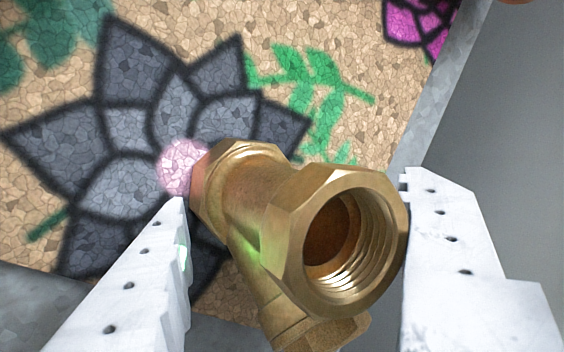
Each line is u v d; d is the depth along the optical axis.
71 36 0.097
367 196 0.083
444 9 0.153
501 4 0.218
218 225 0.109
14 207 0.097
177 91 0.111
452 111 0.213
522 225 0.164
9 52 0.092
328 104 0.135
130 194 0.109
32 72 0.094
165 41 0.107
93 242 0.106
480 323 0.051
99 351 0.063
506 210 0.171
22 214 0.098
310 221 0.073
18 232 0.098
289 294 0.078
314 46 0.129
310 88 0.130
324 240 0.096
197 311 0.123
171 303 0.074
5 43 0.091
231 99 0.118
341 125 0.138
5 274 0.101
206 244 0.121
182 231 0.094
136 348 0.063
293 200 0.074
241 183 0.100
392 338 0.187
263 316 0.096
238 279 0.128
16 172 0.096
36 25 0.094
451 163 0.201
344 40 0.134
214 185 0.107
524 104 0.184
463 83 0.215
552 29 0.189
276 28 0.122
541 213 0.160
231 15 0.115
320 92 0.132
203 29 0.112
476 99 0.205
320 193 0.073
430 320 0.052
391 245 0.085
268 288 0.096
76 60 0.098
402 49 0.146
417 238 0.083
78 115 0.100
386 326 0.191
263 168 0.100
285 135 0.129
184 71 0.111
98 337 0.065
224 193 0.105
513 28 0.206
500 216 0.172
